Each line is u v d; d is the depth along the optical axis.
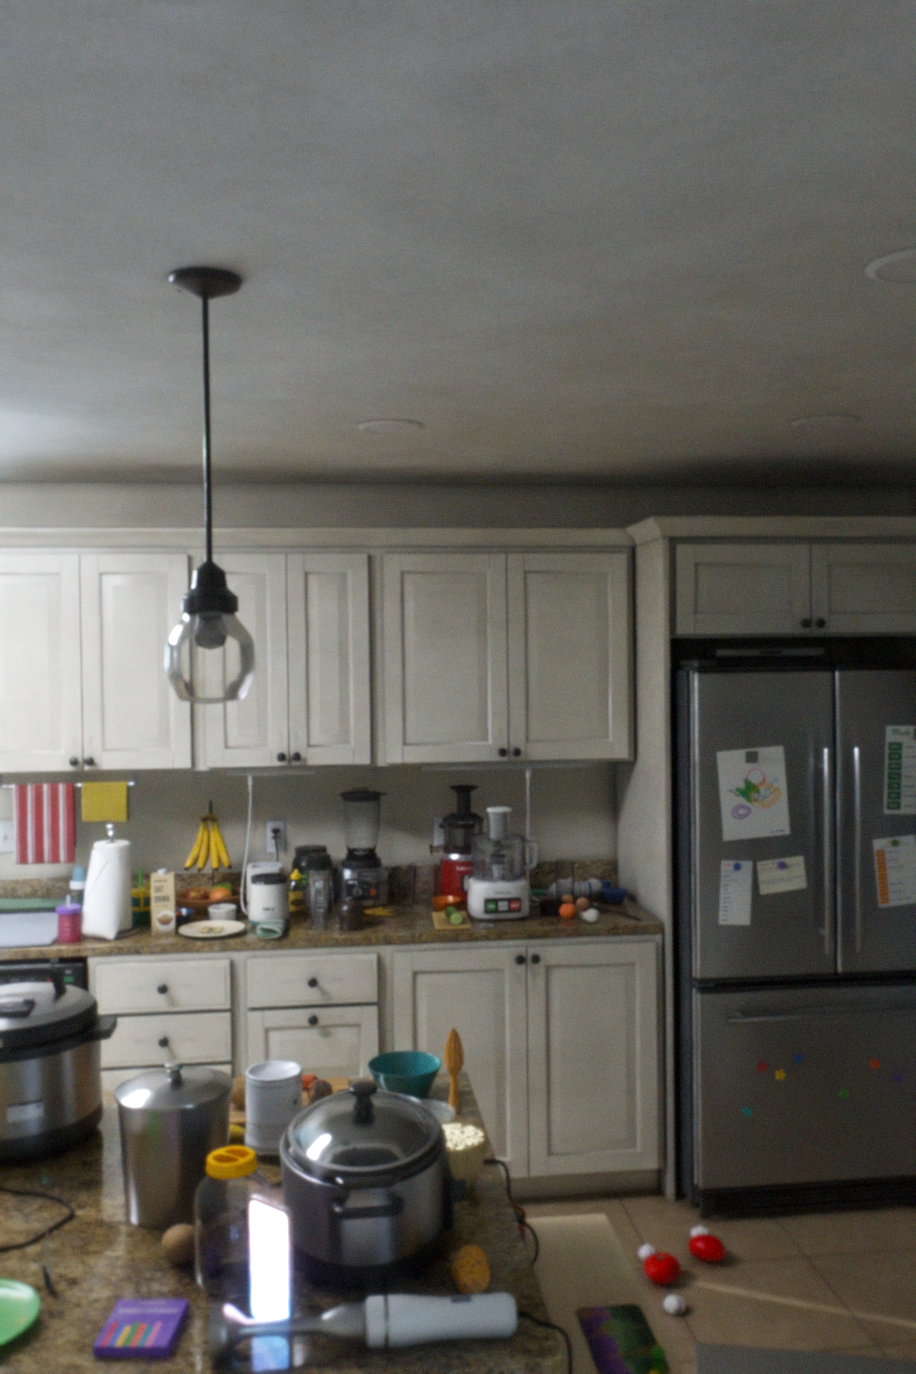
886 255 1.901
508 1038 3.811
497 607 4.116
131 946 3.682
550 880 4.469
